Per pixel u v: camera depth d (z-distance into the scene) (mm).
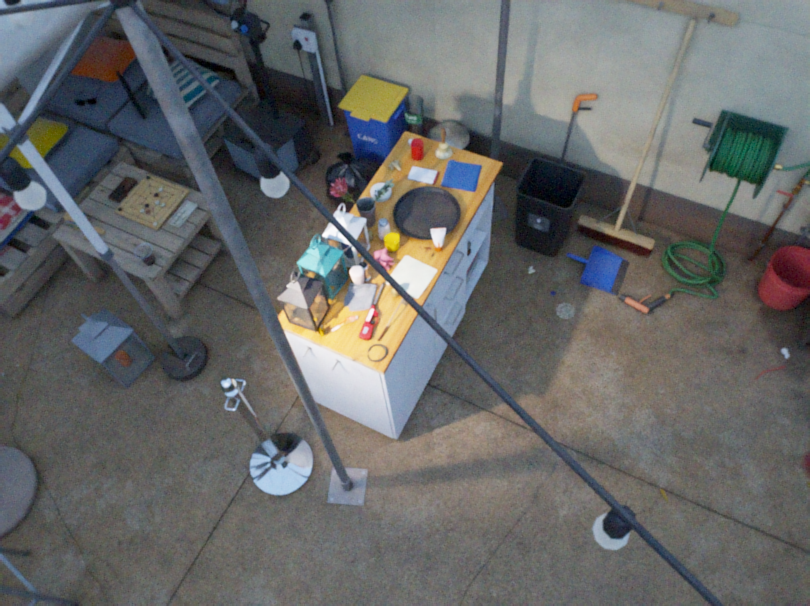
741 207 3584
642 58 3163
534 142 3922
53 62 2309
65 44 2317
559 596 2981
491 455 3332
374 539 3163
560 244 3831
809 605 2892
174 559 3178
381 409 3056
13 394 3692
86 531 3275
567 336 3641
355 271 2757
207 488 3345
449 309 3318
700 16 2853
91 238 2738
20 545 3261
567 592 2987
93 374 3722
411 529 3175
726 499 3145
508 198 4159
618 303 3724
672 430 3333
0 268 3981
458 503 3222
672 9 2887
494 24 3403
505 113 3849
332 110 4549
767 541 3037
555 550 3082
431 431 3418
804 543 3022
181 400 3603
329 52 4132
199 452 3445
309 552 3153
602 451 3304
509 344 3641
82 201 4070
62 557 3218
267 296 1798
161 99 1202
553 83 3522
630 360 3543
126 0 1033
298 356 3013
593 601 2961
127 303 3951
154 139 4139
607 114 3516
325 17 3914
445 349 3652
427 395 3521
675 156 3524
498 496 3226
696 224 3816
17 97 4227
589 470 3260
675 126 3376
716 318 3635
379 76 4093
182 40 4354
